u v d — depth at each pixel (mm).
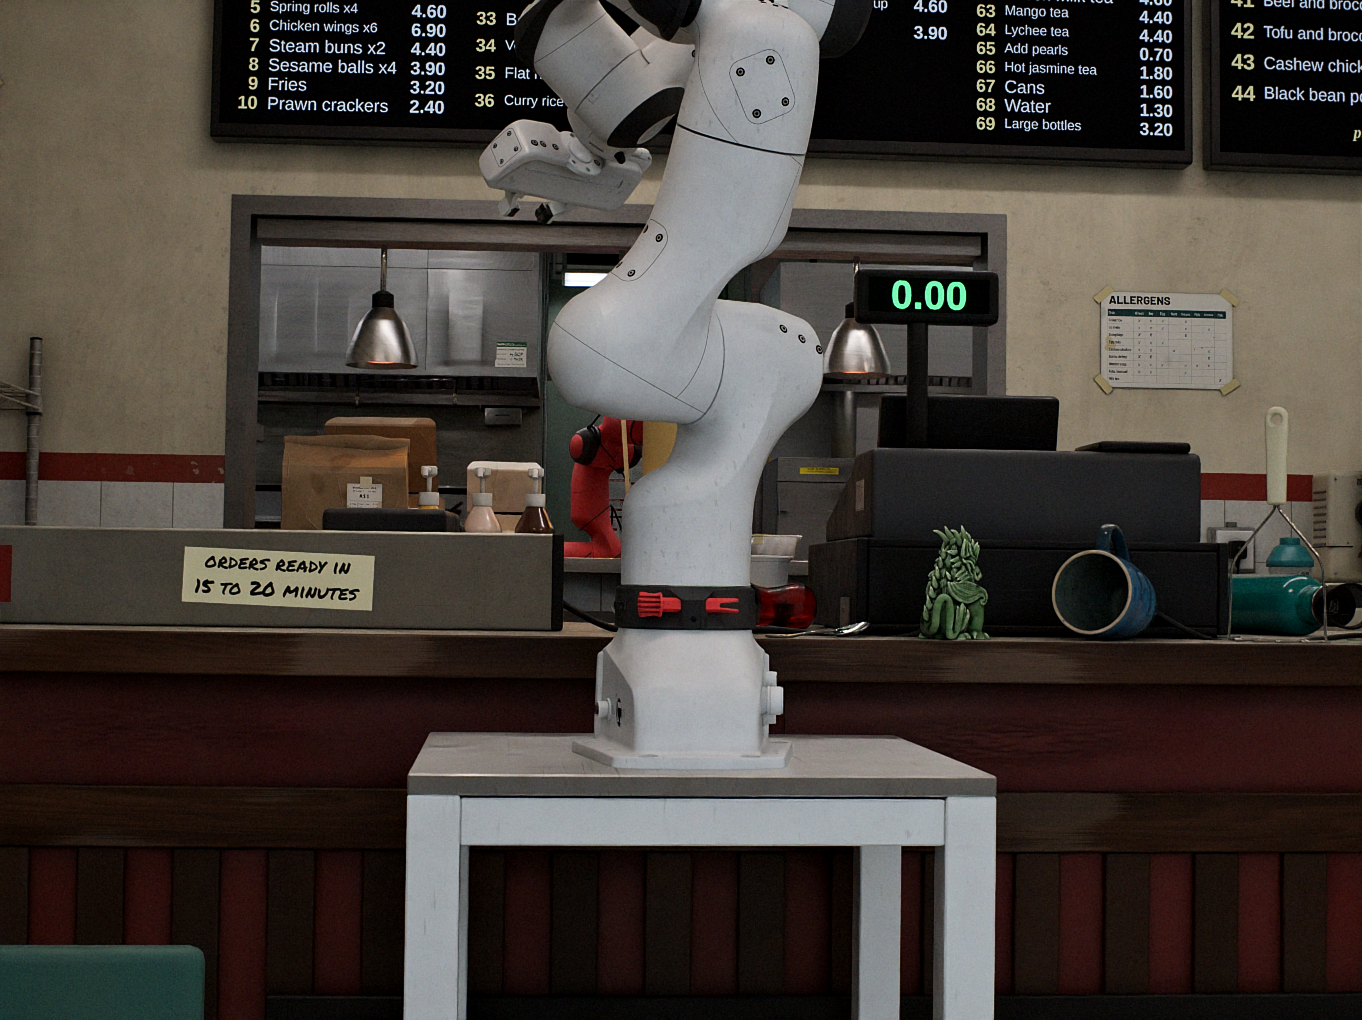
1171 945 1905
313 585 2012
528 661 1820
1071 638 2019
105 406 4027
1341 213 4220
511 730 1871
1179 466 2099
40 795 1828
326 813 1845
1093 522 2090
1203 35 4199
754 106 1510
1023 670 1850
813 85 1537
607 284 1562
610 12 4067
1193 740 1915
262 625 2009
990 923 1435
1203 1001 1882
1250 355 4193
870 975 1776
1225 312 4190
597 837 1413
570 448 5383
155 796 1835
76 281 4034
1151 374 4173
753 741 1495
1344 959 1916
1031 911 1888
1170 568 2063
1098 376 4165
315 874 1853
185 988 883
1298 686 1924
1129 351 4171
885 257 4226
